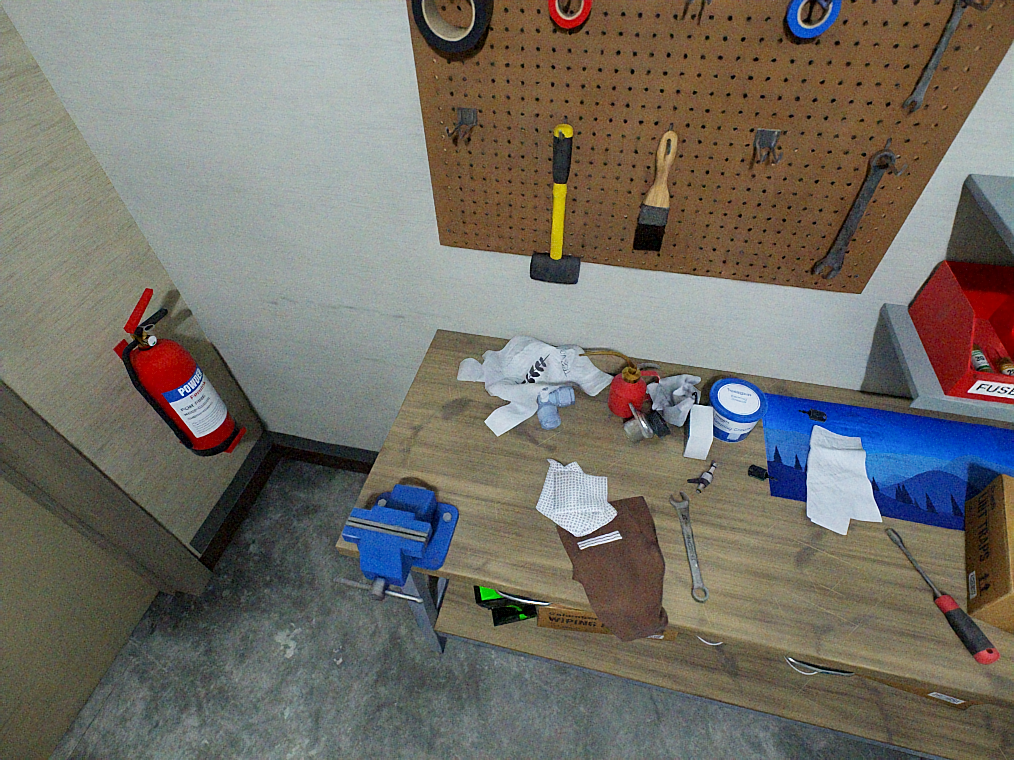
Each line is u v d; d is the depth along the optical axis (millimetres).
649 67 821
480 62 873
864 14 716
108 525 1416
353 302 1403
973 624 849
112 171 1262
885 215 903
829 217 926
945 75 744
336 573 1853
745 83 807
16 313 1128
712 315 1166
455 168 1023
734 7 743
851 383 1215
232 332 1628
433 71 900
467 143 980
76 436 1303
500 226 1101
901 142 817
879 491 1043
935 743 1284
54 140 1149
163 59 1023
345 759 1493
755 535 989
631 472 1087
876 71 759
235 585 1833
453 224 1119
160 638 1722
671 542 984
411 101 971
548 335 1326
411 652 1676
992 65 724
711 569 948
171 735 1542
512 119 929
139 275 1405
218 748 1518
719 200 949
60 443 1253
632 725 1530
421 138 1020
